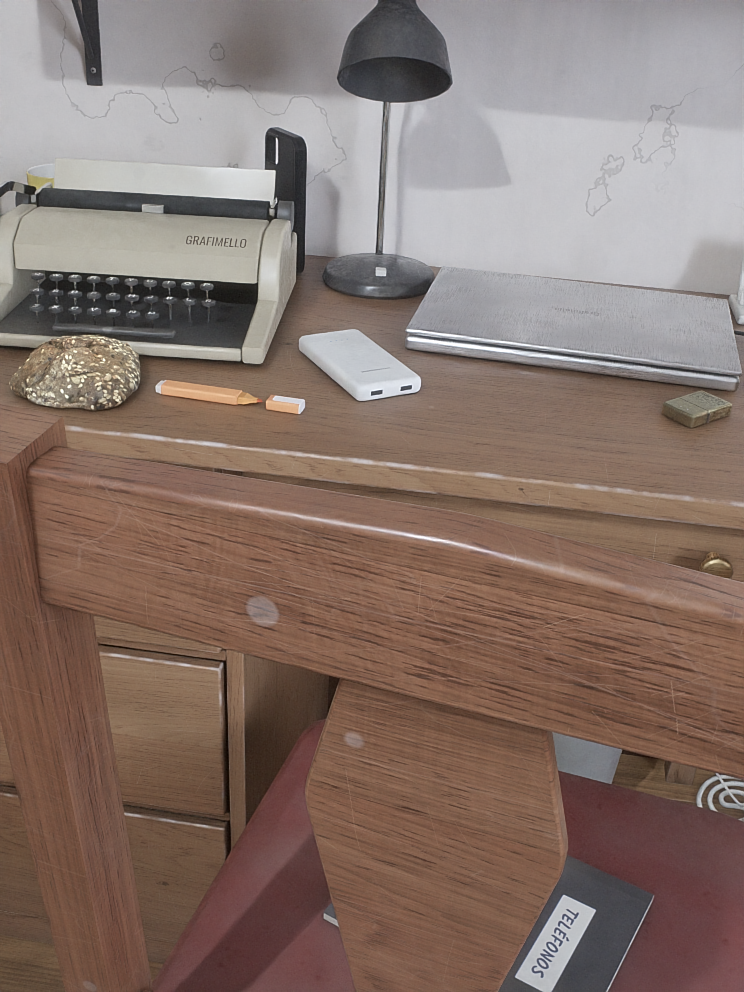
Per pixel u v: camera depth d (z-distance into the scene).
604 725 0.395
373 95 1.127
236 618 0.429
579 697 0.393
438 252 1.373
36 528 0.442
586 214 1.322
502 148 1.300
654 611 0.366
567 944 0.812
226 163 1.359
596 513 0.902
